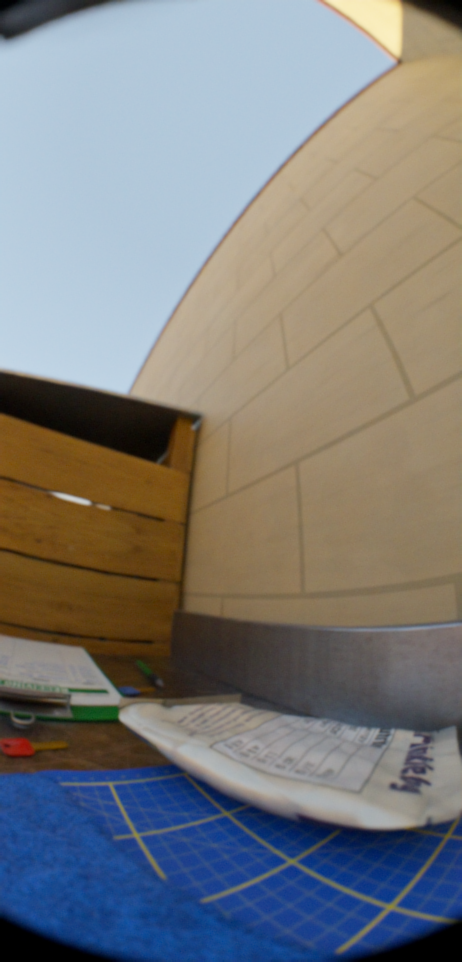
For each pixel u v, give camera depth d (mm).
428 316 288
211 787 101
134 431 847
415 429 282
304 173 810
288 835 58
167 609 577
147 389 1981
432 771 65
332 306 464
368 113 499
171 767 120
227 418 697
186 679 344
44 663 274
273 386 560
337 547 330
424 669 155
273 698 262
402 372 312
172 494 694
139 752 136
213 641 391
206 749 103
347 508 336
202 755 100
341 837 50
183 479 729
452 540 216
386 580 262
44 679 222
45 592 445
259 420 569
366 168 458
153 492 666
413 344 304
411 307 313
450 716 119
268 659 291
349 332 411
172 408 757
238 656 335
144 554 597
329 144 700
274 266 742
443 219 268
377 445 322
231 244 1357
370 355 364
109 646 474
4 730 105
